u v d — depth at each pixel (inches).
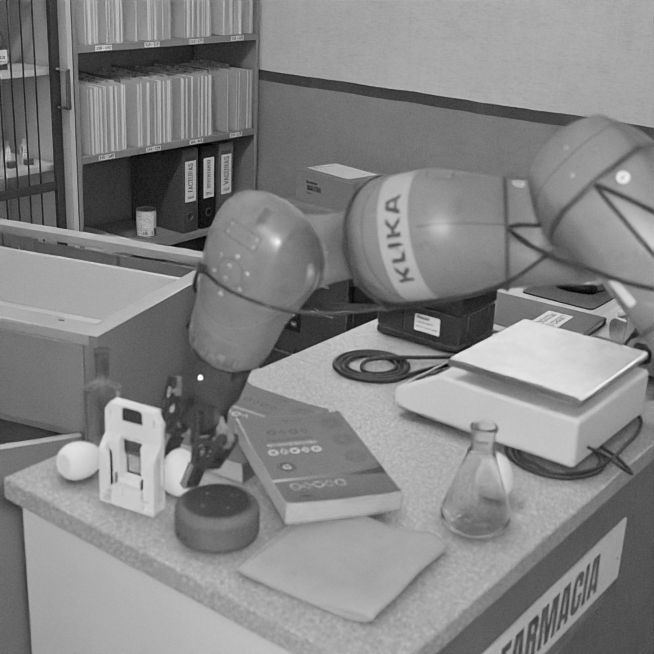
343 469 51.83
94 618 51.74
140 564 47.95
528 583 53.15
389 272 42.60
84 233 99.00
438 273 42.09
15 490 52.83
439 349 72.21
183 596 46.91
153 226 156.27
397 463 56.49
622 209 36.02
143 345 81.10
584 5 129.83
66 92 132.91
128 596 49.50
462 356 59.50
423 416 62.05
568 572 57.27
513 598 52.03
